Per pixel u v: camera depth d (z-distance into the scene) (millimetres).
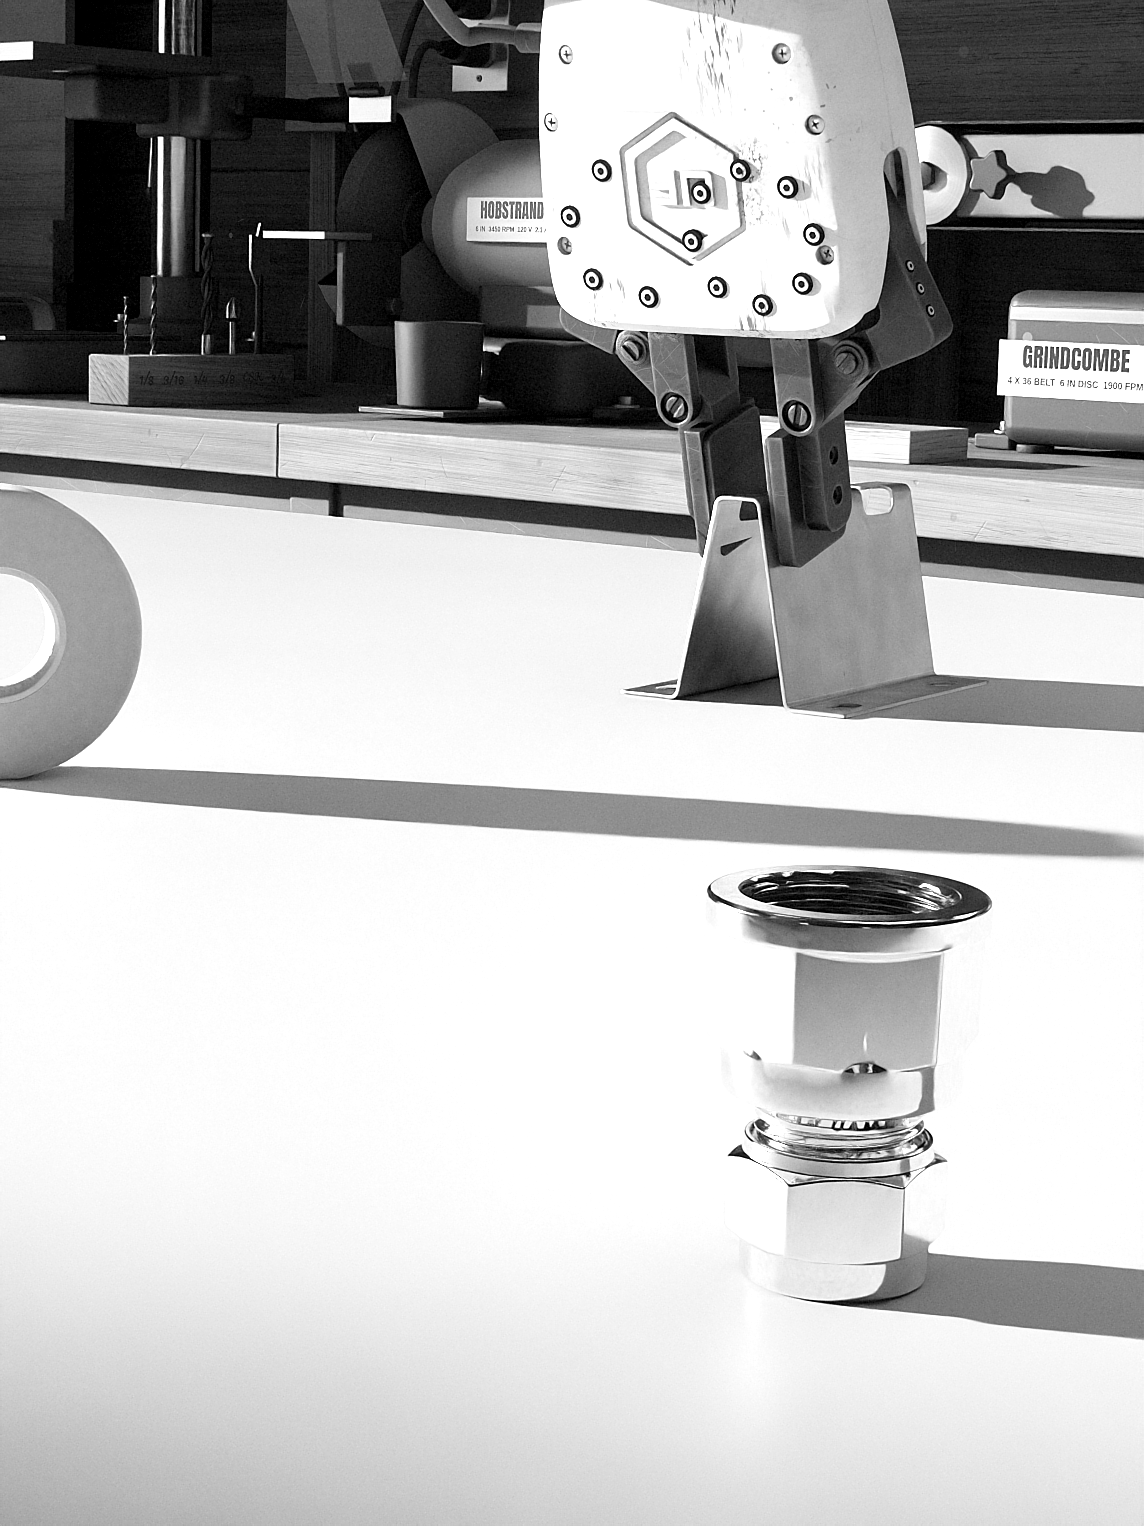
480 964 539
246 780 724
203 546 1318
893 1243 363
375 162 2206
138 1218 391
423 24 2572
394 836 658
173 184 2496
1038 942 569
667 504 1773
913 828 685
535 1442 319
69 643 714
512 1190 407
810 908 382
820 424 846
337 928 565
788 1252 363
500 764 758
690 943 561
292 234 2166
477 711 847
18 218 2956
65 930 557
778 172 799
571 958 546
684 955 551
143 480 2123
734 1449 319
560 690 895
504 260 2132
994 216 1905
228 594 1130
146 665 925
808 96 786
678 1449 318
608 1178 414
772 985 358
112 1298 360
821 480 854
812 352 834
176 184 2495
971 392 2379
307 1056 473
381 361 2757
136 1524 295
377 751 773
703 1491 307
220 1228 387
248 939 554
